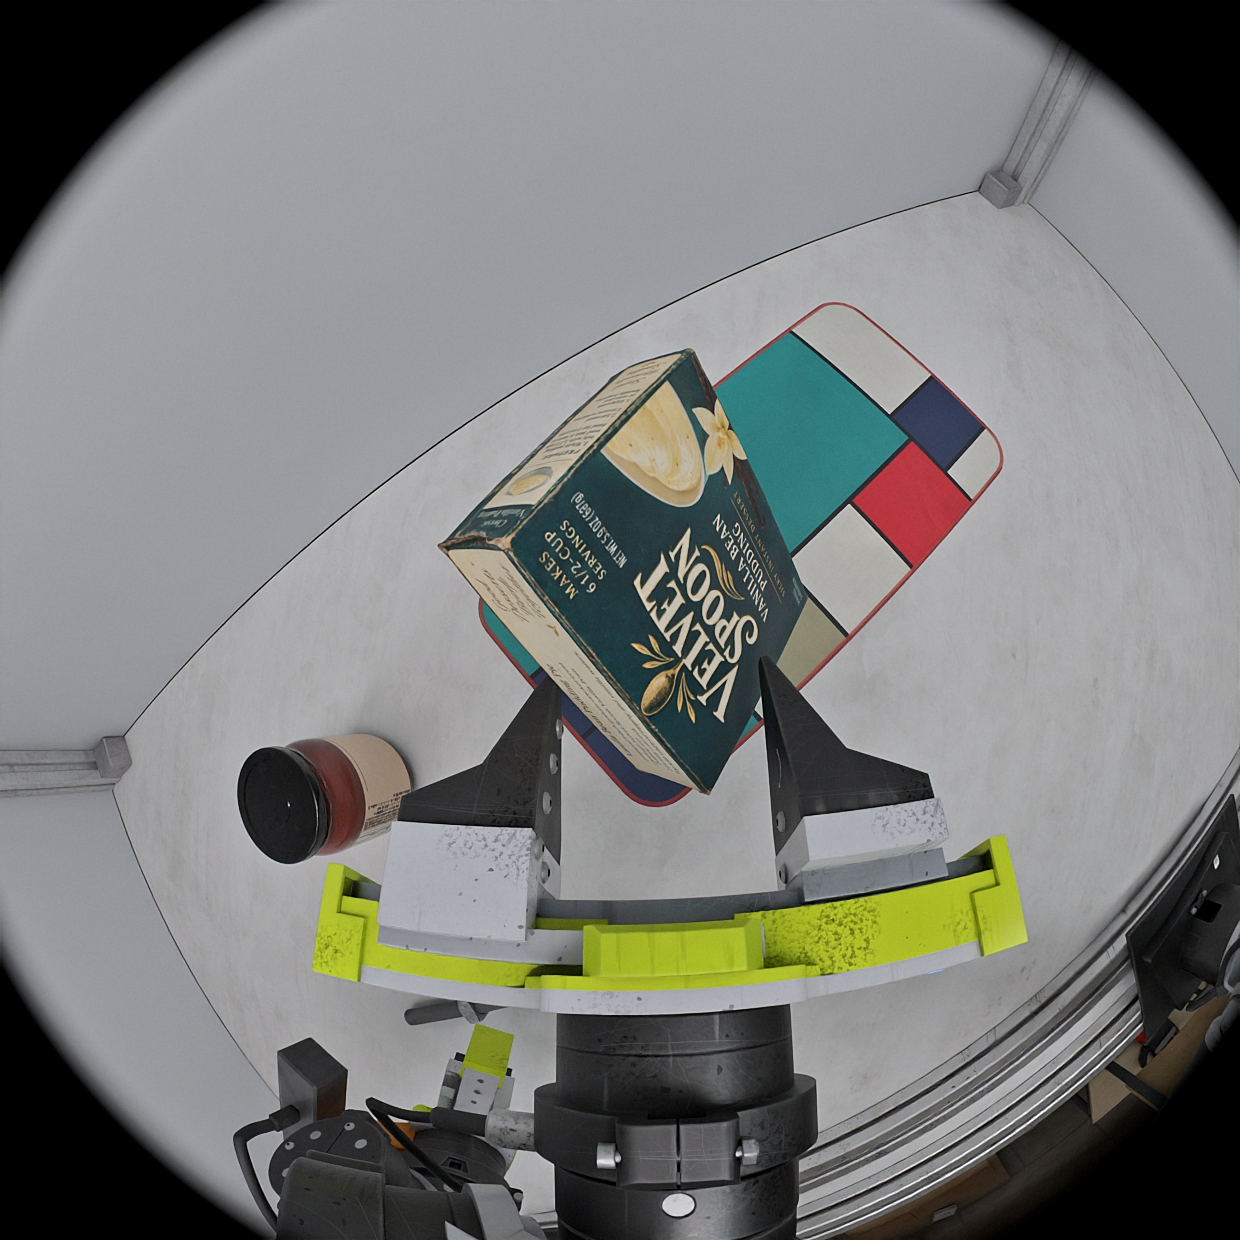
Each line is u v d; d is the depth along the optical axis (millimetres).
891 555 368
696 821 359
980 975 313
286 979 369
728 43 179
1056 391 371
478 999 102
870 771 127
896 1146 258
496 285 302
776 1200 59
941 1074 290
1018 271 391
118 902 340
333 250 207
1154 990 238
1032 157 322
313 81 111
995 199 396
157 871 398
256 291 196
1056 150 299
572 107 196
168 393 204
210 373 217
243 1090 316
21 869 229
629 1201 59
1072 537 354
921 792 121
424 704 390
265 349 232
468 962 108
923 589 364
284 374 258
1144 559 342
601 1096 77
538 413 413
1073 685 339
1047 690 341
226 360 218
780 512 380
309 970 368
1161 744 317
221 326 198
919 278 399
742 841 354
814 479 381
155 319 162
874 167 333
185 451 246
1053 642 346
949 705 350
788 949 107
